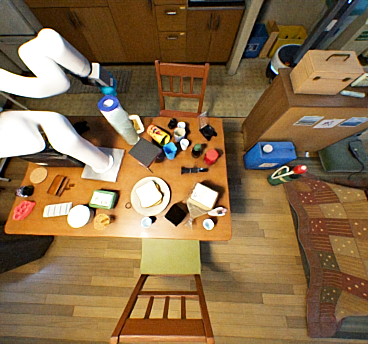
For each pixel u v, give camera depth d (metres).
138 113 1.760
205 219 0.683
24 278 1.218
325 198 1.230
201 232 0.665
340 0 1.118
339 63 0.766
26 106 1.837
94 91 1.880
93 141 0.838
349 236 1.091
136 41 1.698
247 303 1.129
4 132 0.388
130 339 0.480
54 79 0.415
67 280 1.207
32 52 0.397
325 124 1.034
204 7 1.397
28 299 1.170
